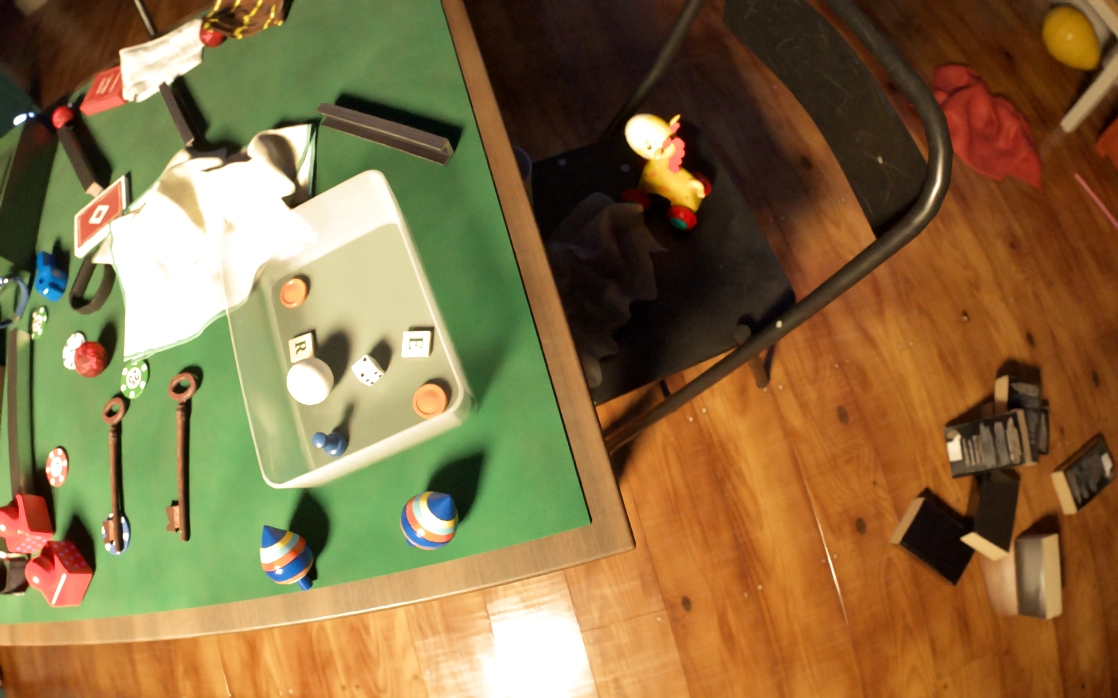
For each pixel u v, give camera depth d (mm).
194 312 453
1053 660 787
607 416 1117
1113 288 997
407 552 368
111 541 394
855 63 440
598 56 1404
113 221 493
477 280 422
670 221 706
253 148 460
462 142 464
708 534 1019
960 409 1002
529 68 1423
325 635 1057
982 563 898
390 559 368
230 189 461
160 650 1086
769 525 1005
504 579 356
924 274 1100
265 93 529
